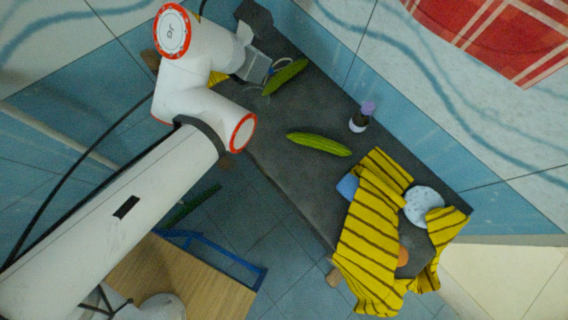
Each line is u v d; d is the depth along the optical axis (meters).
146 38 0.655
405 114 0.595
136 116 0.833
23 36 0.485
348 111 0.705
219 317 0.695
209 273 0.732
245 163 1.446
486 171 0.515
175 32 0.344
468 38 0.232
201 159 0.340
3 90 0.529
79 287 0.241
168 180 0.305
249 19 0.445
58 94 0.611
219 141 0.358
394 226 0.570
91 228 0.251
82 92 0.647
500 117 0.420
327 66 0.721
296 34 0.741
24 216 0.829
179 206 1.357
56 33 0.517
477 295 1.232
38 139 0.662
